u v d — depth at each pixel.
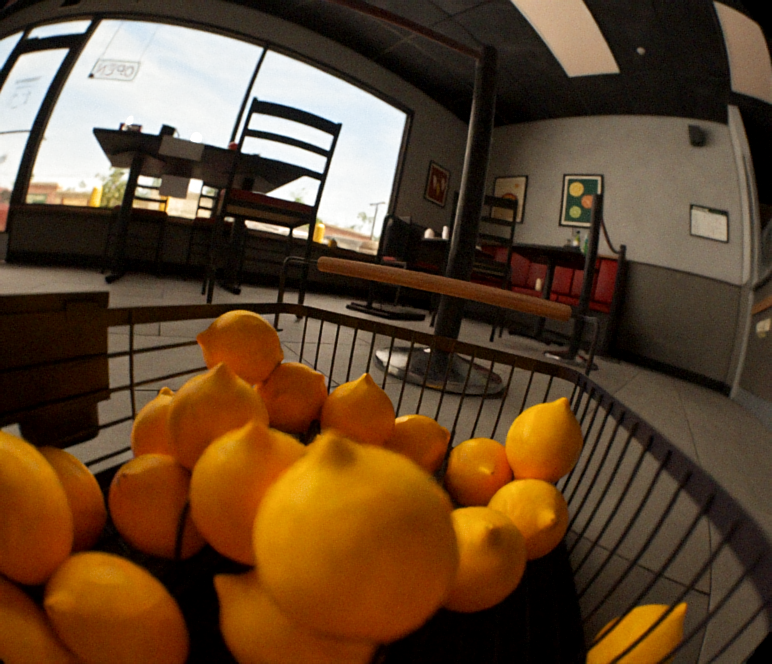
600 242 2.699
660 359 2.182
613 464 0.376
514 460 0.203
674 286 2.070
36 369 0.102
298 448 0.121
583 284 1.457
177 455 0.132
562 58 1.854
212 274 1.036
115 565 0.065
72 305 0.120
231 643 0.066
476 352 0.290
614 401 0.166
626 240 2.463
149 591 0.066
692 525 0.057
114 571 0.062
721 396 1.404
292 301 1.807
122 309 0.156
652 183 2.144
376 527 0.060
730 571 0.094
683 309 1.997
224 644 0.095
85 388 0.139
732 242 1.495
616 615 0.118
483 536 0.120
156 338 0.580
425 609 0.057
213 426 0.133
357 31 2.221
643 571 0.155
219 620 0.109
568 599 0.132
